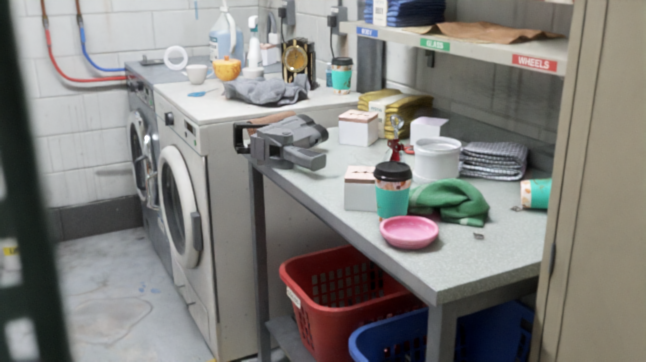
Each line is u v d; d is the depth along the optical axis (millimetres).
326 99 2253
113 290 2889
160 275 3022
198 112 2084
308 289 2163
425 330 1810
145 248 3308
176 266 2743
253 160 1903
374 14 1922
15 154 241
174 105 2269
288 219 2261
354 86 2639
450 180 1408
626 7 916
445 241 1294
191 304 2482
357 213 1443
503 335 1879
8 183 243
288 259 2118
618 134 963
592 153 1014
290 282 1967
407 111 1999
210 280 2206
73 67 3154
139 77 2831
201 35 3398
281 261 2303
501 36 1528
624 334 1014
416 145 1611
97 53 3189
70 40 3109
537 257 1220
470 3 1897
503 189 1580
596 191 1019
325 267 2179
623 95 944
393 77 2354
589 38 983
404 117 2002
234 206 2145
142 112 2969
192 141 2098
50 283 263
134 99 3068
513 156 1608
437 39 1592
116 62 3240
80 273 3051
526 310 1800
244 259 2228
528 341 1795
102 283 2953
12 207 247
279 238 2268
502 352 1885
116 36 3201
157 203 2999
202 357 2392
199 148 2027
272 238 2254
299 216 2278
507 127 1839
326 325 1863
